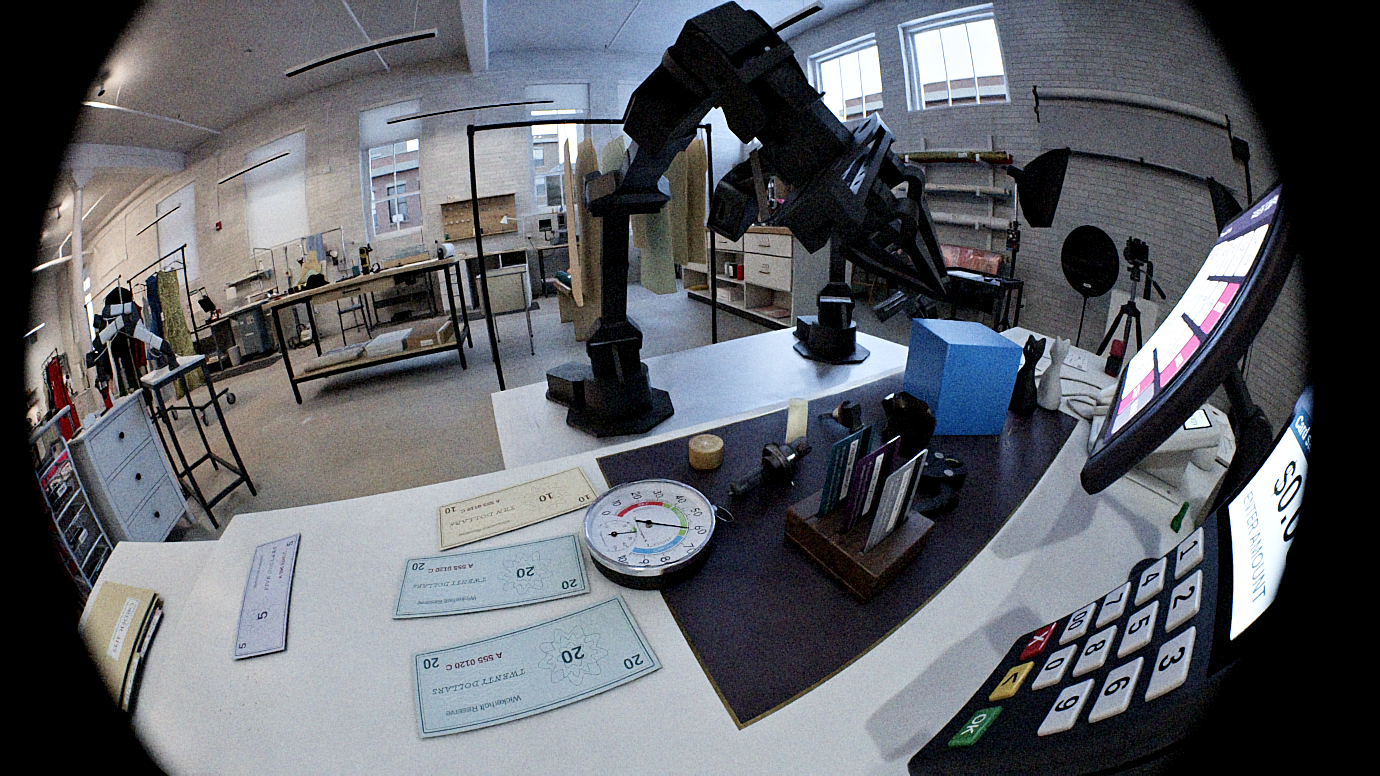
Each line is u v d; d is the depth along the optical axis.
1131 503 0.204
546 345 3.436
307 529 0.272
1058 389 0.399
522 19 3.768
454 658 0.186
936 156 3.121
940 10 2.465
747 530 0.303
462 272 5.149
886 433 0.399
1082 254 1.857
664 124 0.232
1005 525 0.251
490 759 0.127
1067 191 2.102
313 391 2.645
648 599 0.244
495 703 0.162
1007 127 2.462
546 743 0.143
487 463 1.706
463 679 0.173
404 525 0.302
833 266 0.937
